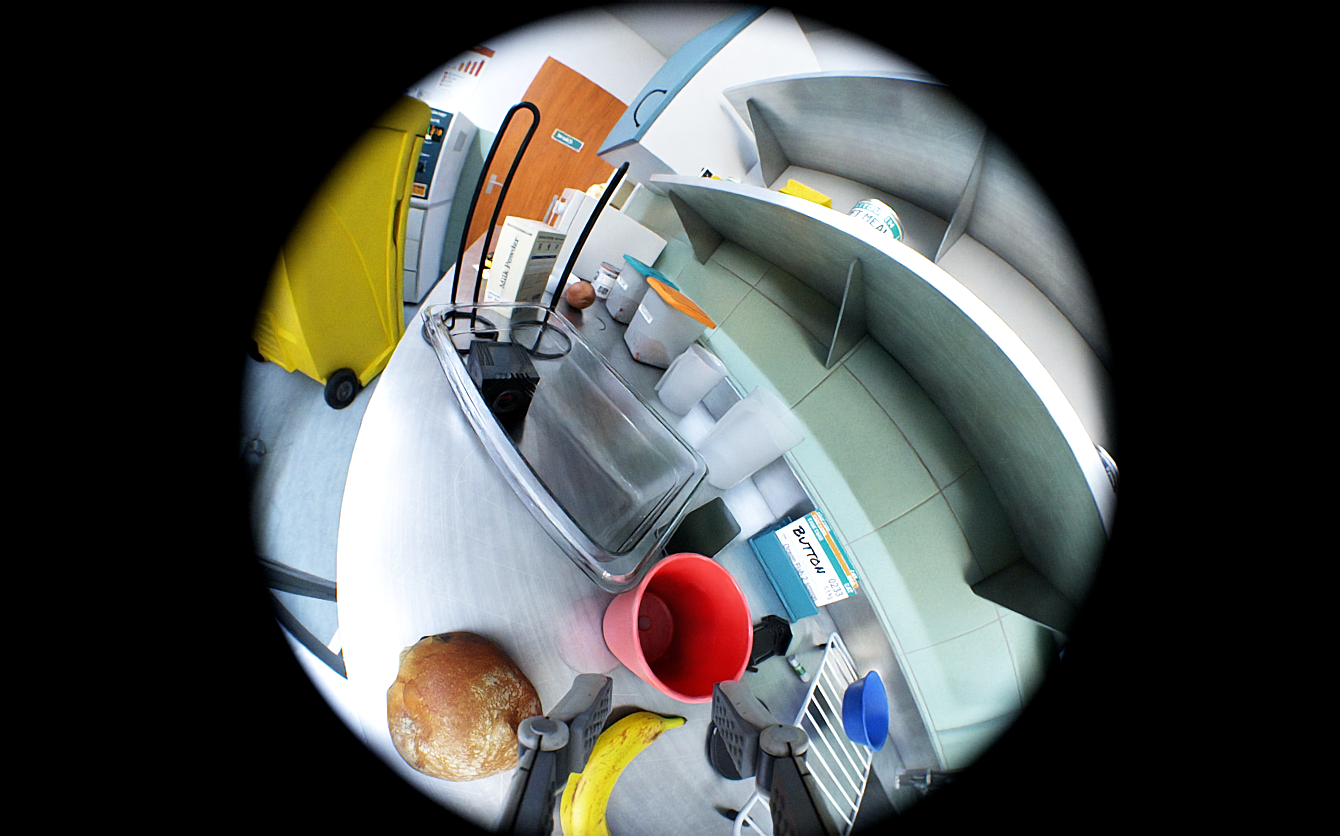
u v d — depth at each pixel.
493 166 0.788
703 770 0.094
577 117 0.744
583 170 1.138
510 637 0.117
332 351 0.345
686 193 0.357
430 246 0.874
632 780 0.072
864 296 0.236
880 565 0.314
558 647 0.132
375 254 0.351
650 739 0.096
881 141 0.144
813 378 0.422
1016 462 0.108
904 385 0.301
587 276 0.657
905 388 0.300
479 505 0.165
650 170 0.501
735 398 0.526
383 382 0.142
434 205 0.656
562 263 0.579
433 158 0.400
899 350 0.264
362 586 0.063
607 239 0.579
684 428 0.459
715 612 0.172
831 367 0.395
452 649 0.069
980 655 0.127
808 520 0.305
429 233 0.775
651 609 0.194
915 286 0.129
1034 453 0.077
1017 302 0.129
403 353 0.173
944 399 0.219
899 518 0.301
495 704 0.058
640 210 0.887
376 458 0.113
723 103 0.266
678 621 0.193
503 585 0.140
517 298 0.324
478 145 0.638
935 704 0.146
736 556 0.319
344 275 0.267
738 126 0.331
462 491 0.161
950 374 0.169
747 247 0.482
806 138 0.250
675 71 0.214
